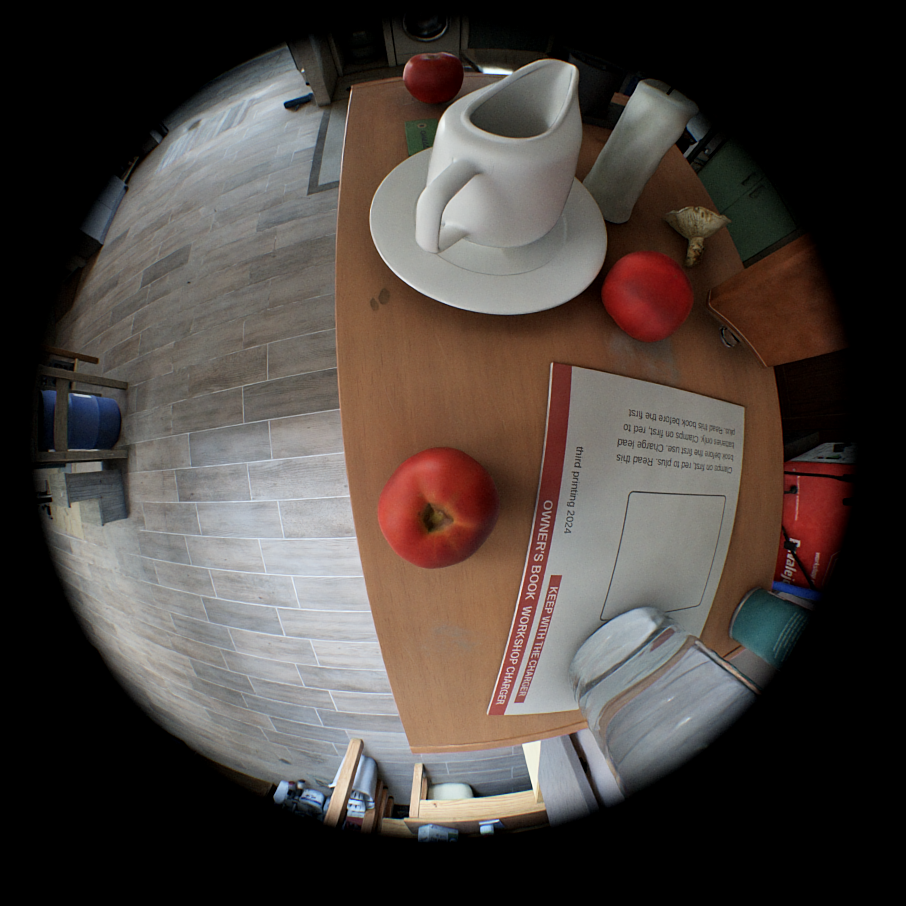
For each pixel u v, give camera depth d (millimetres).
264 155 1218
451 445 168
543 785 295
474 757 1012
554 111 97
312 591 1081
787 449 431
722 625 157
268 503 1103
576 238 155
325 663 1060
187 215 1204
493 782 991
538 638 157
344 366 172
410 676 160
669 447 163
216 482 1110
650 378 169
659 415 164
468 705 158
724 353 170
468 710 158
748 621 136
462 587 164
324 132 1219
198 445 1120
